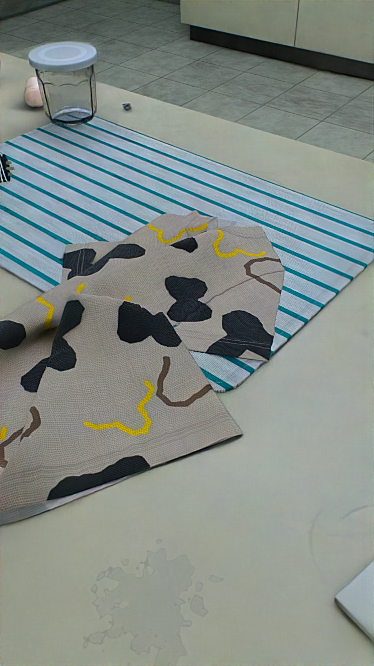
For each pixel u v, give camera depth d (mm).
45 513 431
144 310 557
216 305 588
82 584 393
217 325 566
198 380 515
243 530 419
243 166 811
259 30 3142
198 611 379
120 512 431
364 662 356
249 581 392
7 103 981
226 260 639
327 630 370
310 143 2511
